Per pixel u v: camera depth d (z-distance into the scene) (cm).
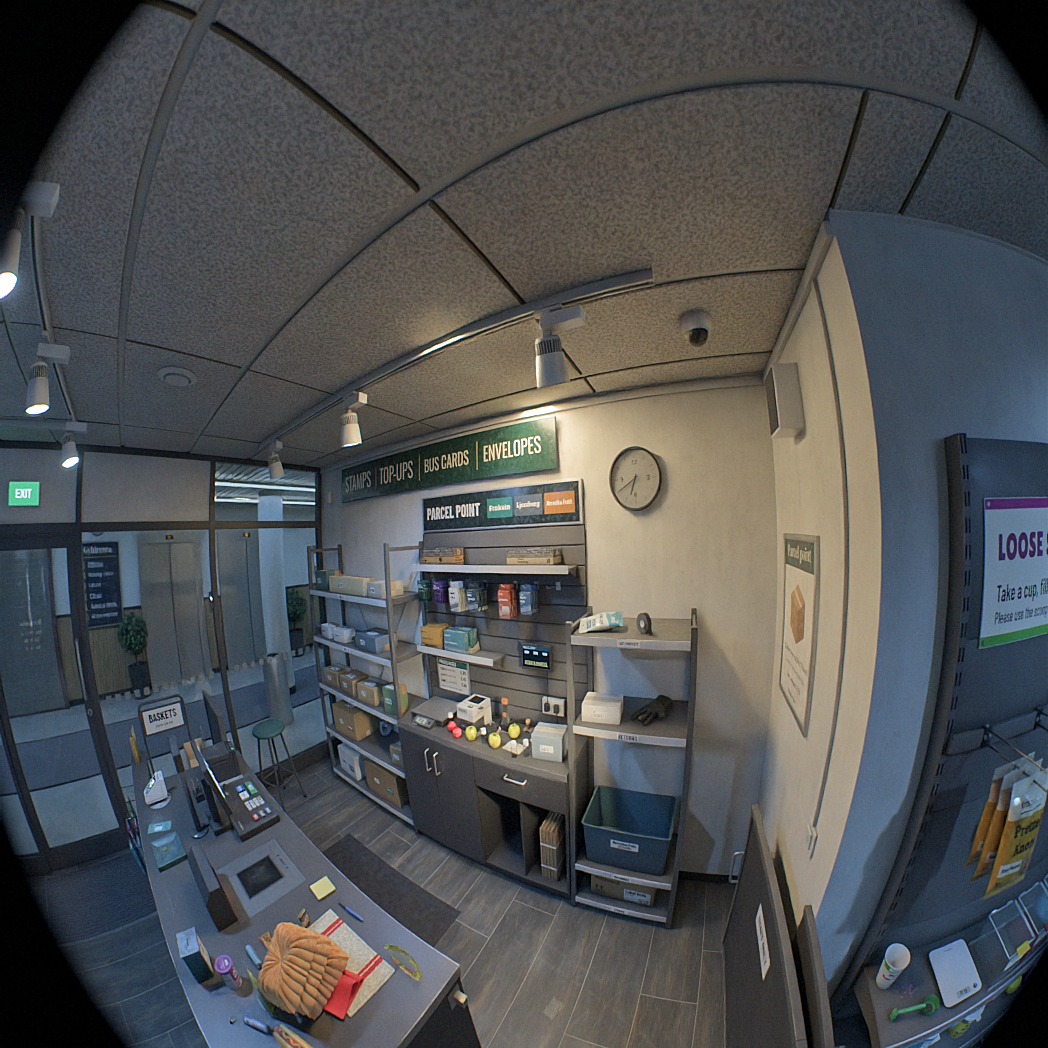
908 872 42.0
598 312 115.7
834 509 83.6
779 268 82.6
